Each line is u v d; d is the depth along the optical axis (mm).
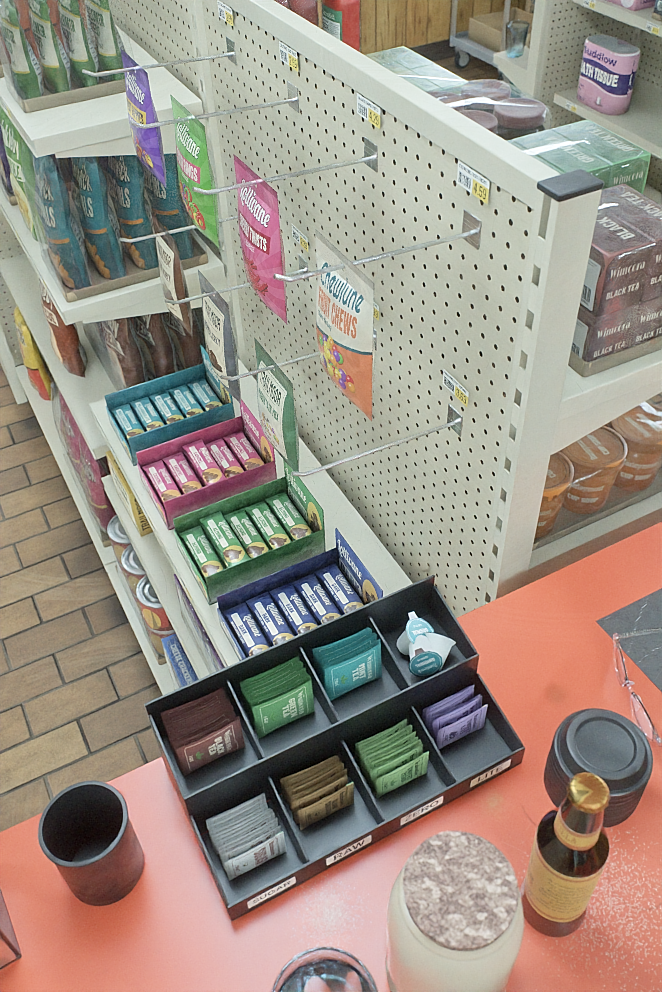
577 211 812
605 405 1071
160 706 886
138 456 1599
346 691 946
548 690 1011
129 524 1840
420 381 1197
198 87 1571
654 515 1311
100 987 805
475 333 1026
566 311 893
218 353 1414
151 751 1931
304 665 941
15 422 2746
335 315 931
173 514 1529
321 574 1413
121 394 1729
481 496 1157
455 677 952
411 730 928
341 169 1184
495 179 884
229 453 1623
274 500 1532
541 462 1043
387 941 727
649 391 1098
